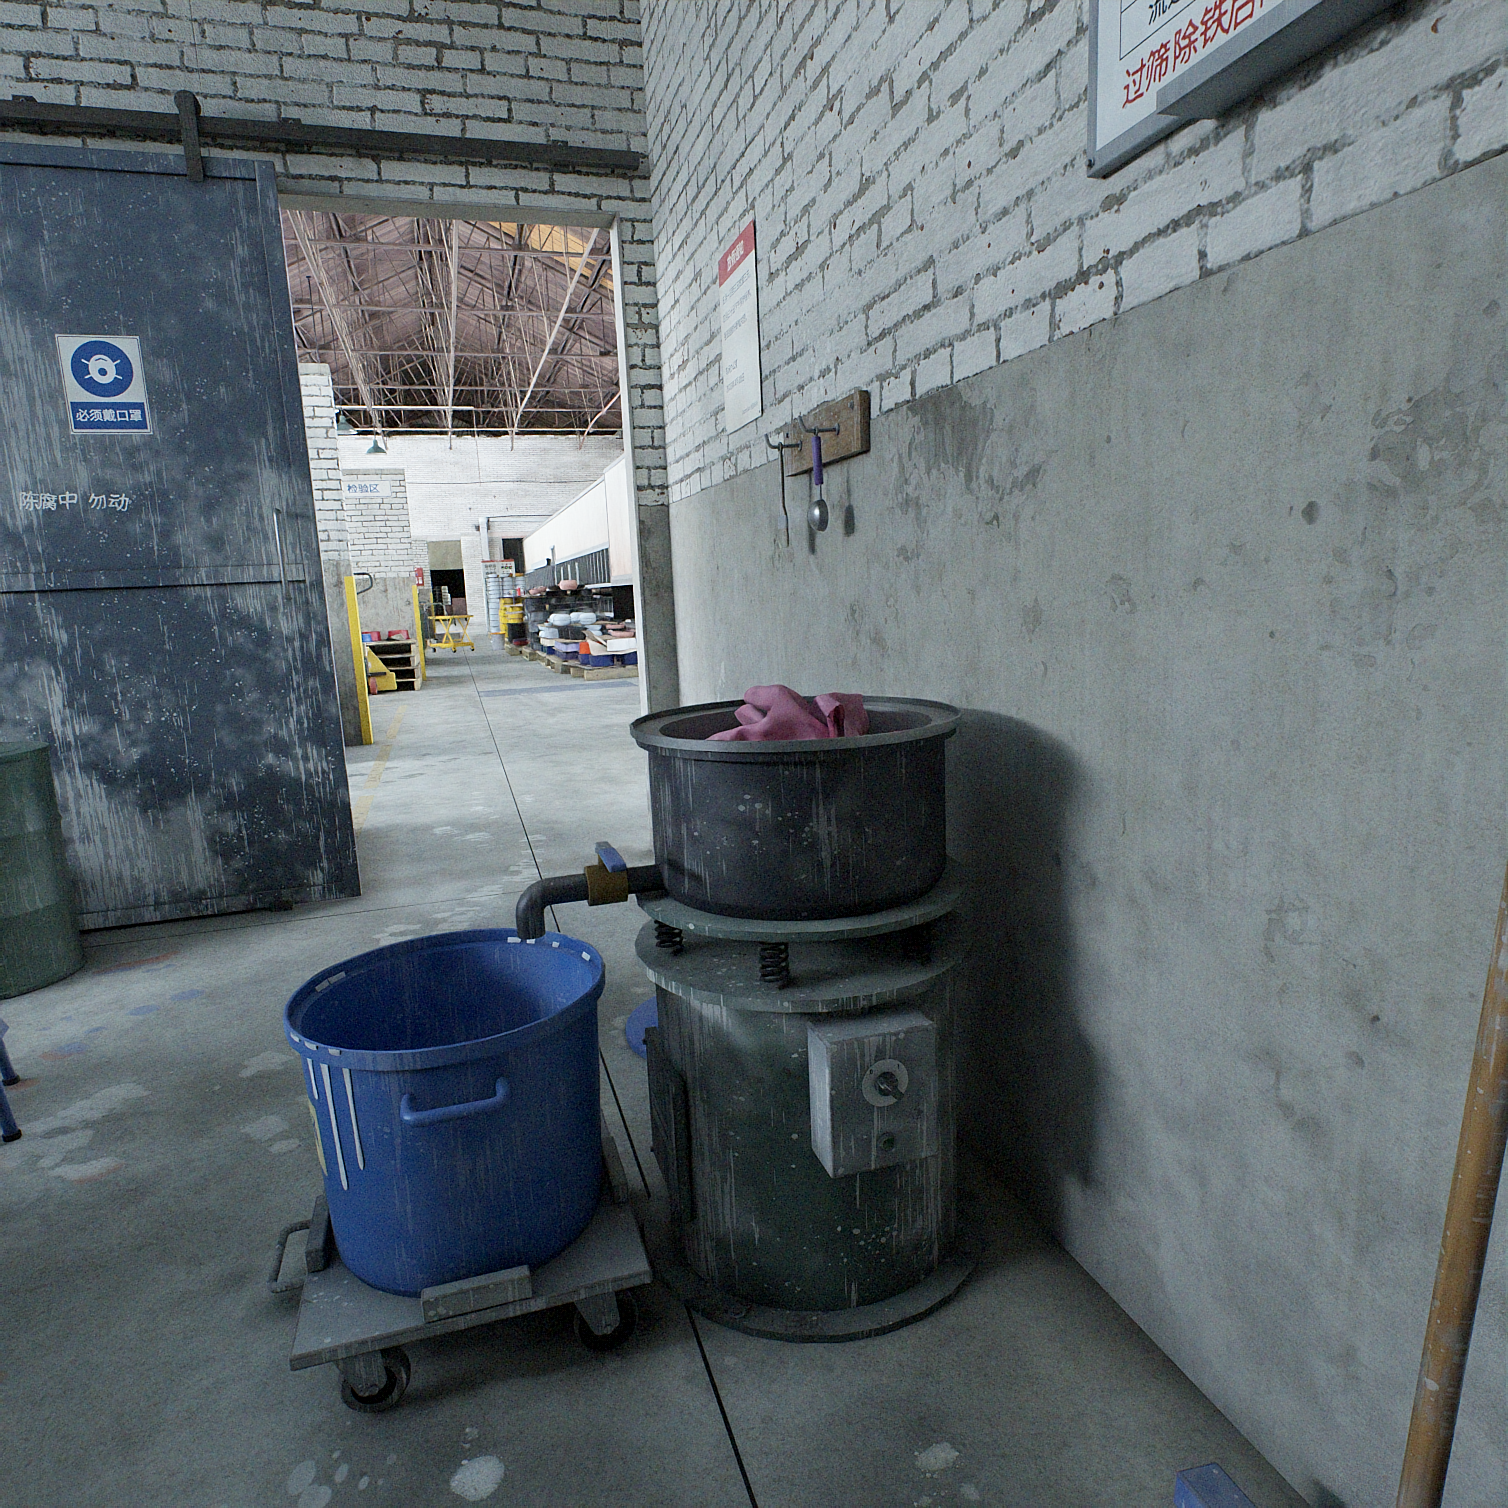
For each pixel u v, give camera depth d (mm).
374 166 2862
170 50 2677
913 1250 1276
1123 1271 1231
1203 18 900
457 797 4634
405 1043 1391
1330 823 873
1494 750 728
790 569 2167
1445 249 728
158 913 2940
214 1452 1093
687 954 1305
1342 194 807
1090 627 1173
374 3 2799
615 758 5517
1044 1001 1347
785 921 1175
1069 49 1115
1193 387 979
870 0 1563
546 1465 1057
